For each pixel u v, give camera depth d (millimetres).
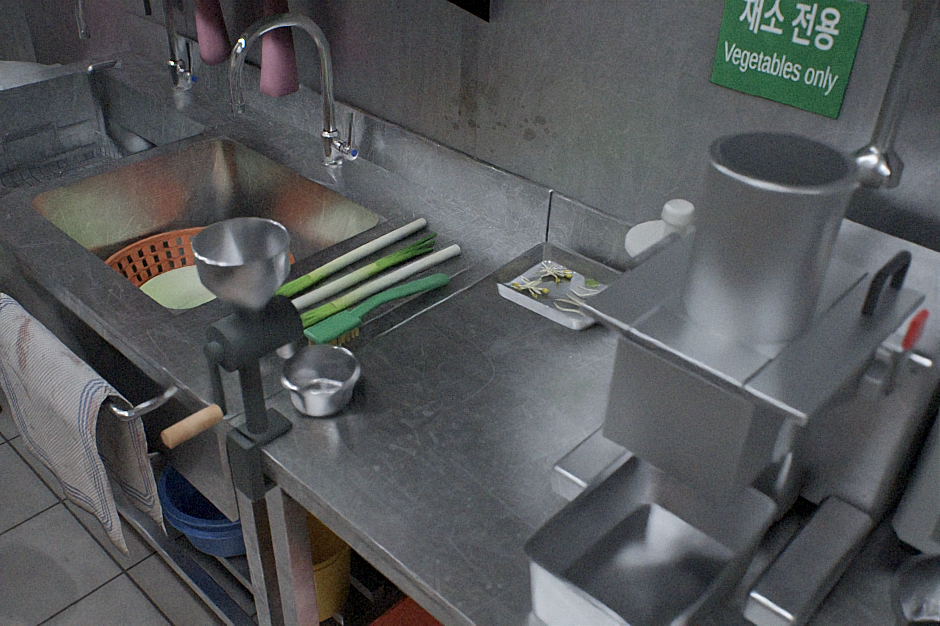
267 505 1213
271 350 1024
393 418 1136
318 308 1312
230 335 981
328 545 1724
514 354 1255
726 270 736
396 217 1582
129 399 1414
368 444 1094
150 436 1416
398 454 1081
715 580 826
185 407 1250
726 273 737
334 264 1412
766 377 720
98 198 1708
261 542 1312
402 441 1101
